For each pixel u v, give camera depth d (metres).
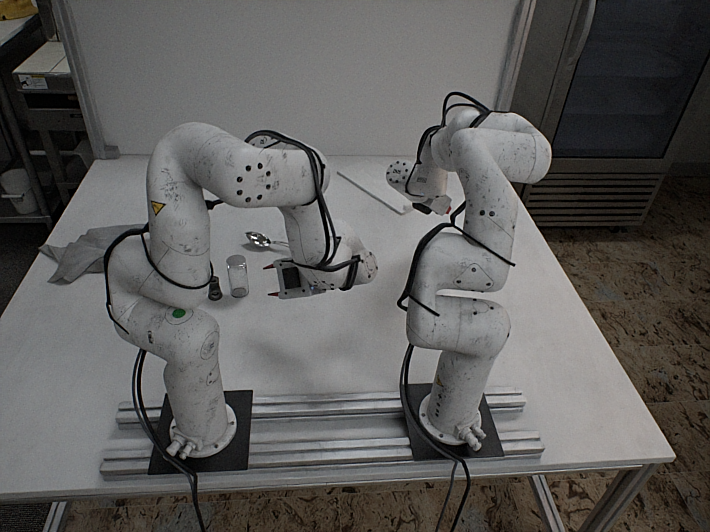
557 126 2.555
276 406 1.089
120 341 1.255
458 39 1.798
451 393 0.967
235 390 1.108
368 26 1.747
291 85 1.849
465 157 0.854
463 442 1.032
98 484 0.983
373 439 1.041
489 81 1.901
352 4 1.700
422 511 1.788
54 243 1.529
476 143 0.851
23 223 2.926
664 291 2.754
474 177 0.844
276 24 1.718
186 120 1.895
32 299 1.348
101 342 1.250
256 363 1.225
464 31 1.783
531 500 1.837
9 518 1.698
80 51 1.704
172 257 0.749
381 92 1.892
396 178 1.271
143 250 0.790
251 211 1.708
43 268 1.443
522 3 1.714
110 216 1.647
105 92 1.808
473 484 1.872
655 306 2.659
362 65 1.826
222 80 1.817
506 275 0.875
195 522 1.720
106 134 1.902
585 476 1.917
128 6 1.647
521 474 1.100
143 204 1.708
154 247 0.752
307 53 1.785
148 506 1.753
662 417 2.136
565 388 1.214
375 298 1.418
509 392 1.148
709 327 2.560
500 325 0.871
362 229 1.662
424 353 1.276
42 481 0.981
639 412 1.172
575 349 1.311
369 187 1.839
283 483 1.021
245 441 1.017
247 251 1.547
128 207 1.691
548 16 2.489
